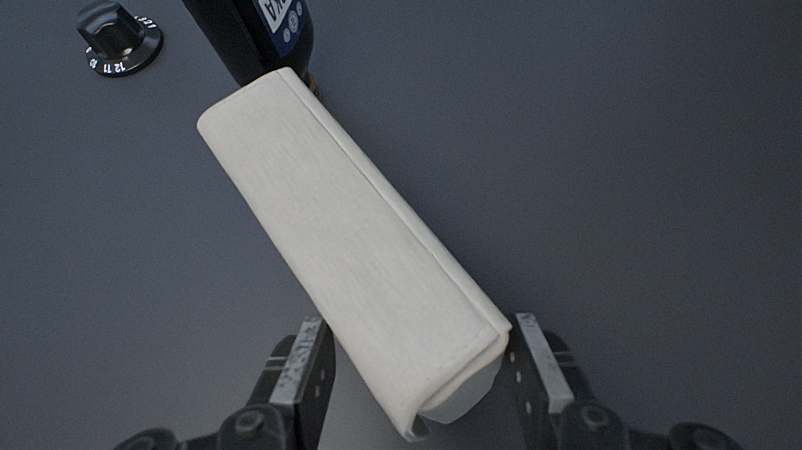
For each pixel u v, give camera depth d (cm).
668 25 30.6
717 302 23.1
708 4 31.0
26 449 23.2
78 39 35.3
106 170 29.9
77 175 30.0
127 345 25.0
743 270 23.6
